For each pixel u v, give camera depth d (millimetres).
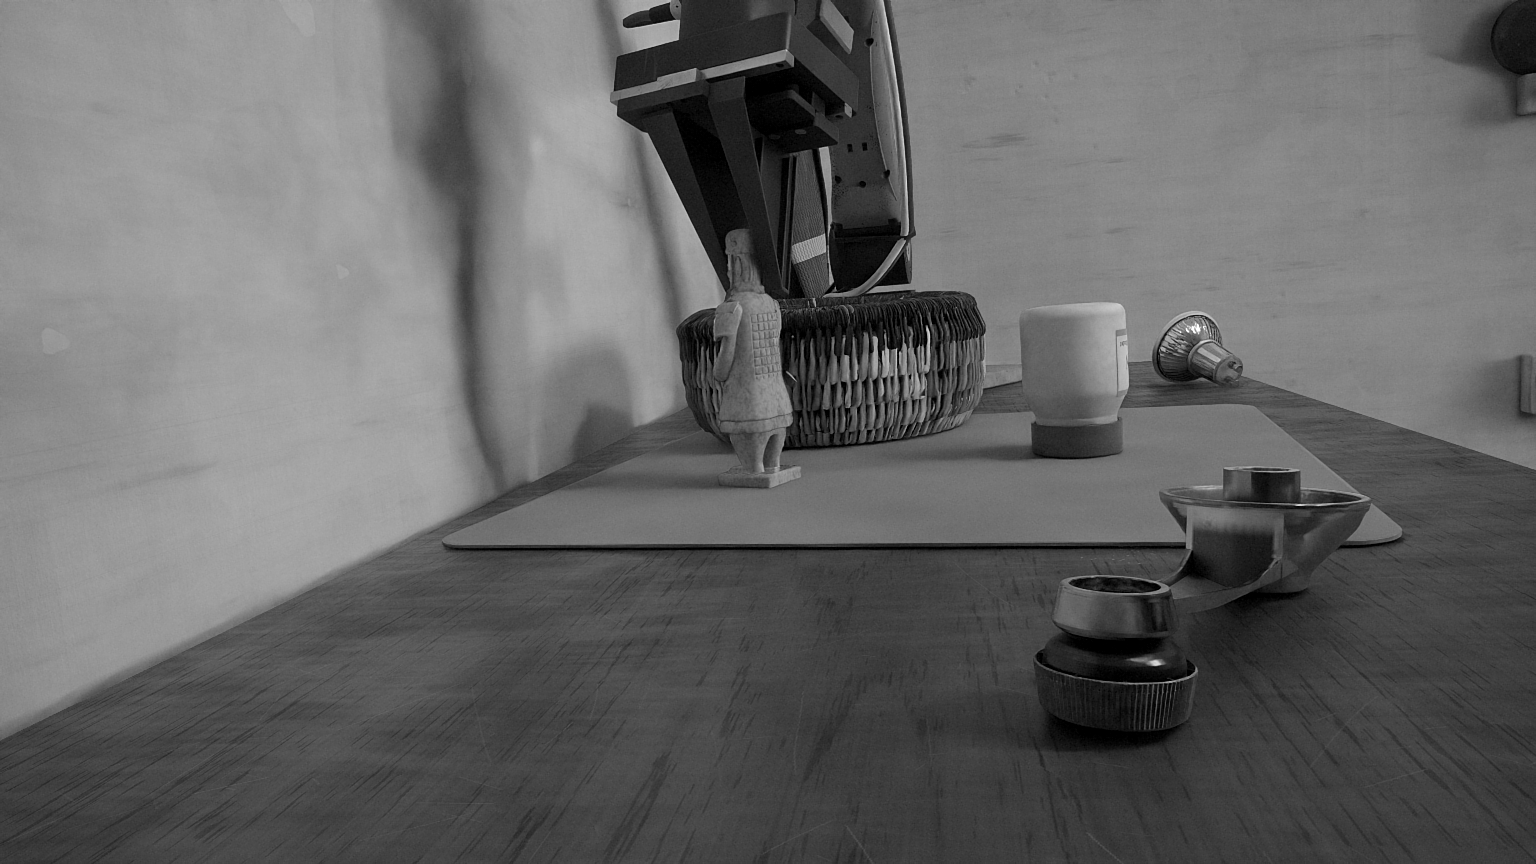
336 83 450
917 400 610
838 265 905
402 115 504
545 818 197
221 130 376
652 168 940
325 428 428
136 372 330
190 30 363
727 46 471
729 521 436
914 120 1549
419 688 273
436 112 539
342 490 437
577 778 213
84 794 224
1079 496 430
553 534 438
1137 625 207
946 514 417
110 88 326
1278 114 1464
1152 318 1529
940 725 224
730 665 272
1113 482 453
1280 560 271
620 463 638
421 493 501
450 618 335
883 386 599
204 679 294
